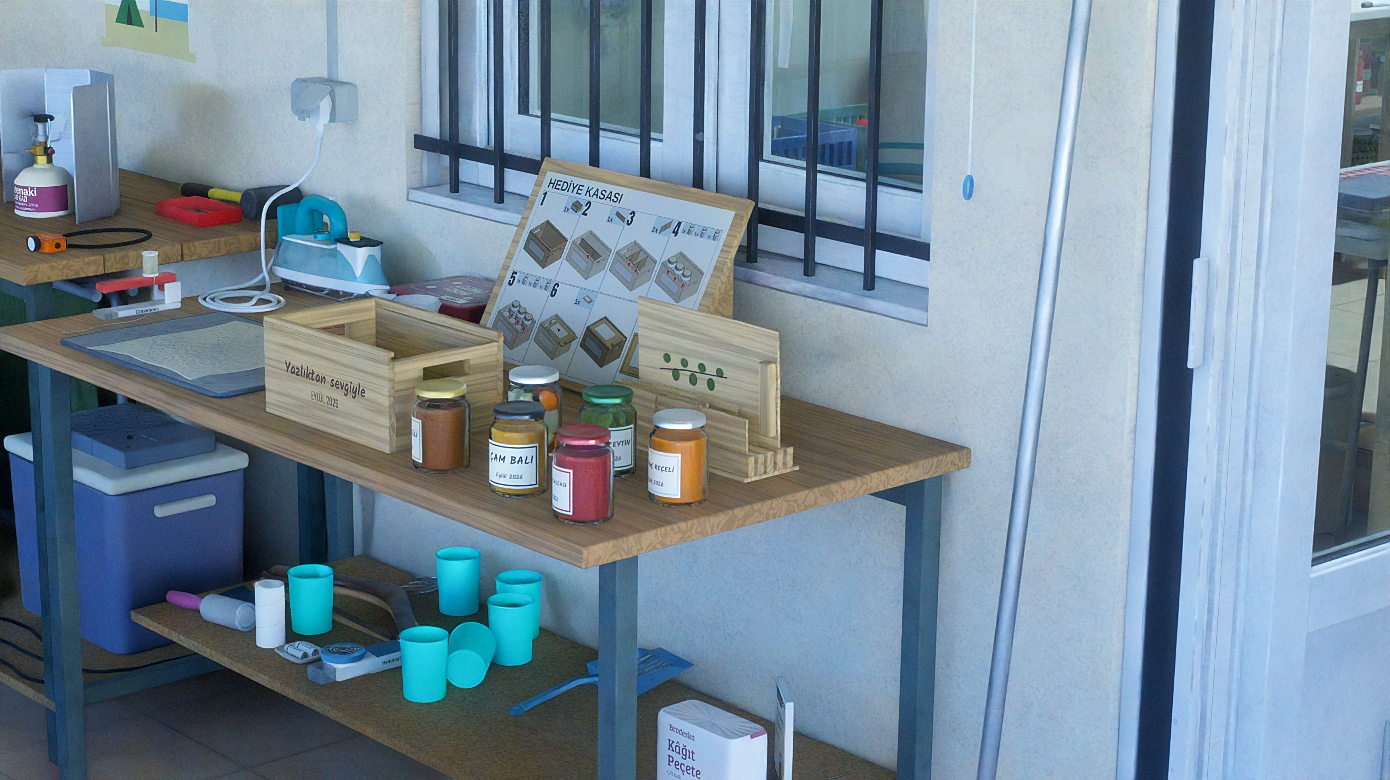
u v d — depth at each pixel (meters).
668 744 3.673
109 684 4.526
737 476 3.533
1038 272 3.569
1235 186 3.457
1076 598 3.610
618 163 4.363
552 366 4.013
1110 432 3.521
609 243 4.018
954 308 3.692
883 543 3.867
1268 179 3.515
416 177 4.600
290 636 4.402
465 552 4.549
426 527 4.702
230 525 4.904
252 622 4.396
